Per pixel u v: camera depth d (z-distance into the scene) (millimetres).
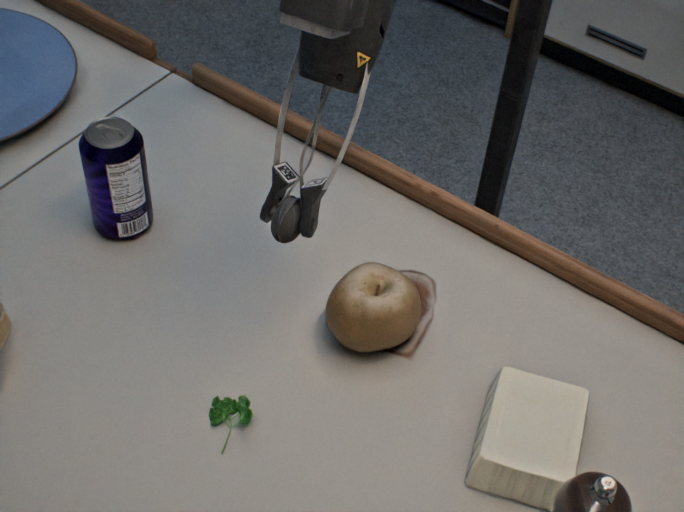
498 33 2544
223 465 807
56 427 820
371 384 872
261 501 788
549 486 782
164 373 865
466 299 947
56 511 769
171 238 974
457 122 2287
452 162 2191
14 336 880
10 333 882
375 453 825
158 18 2484
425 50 2471
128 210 934
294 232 777
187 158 1055
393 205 1028
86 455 805
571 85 2415
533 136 2272
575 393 832
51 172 1026
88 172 902
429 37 2510
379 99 2325
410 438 837
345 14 655
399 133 2246
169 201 1009
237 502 786
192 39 2434
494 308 942
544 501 794
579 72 2453
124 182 907
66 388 847
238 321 910
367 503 793
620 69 2313
